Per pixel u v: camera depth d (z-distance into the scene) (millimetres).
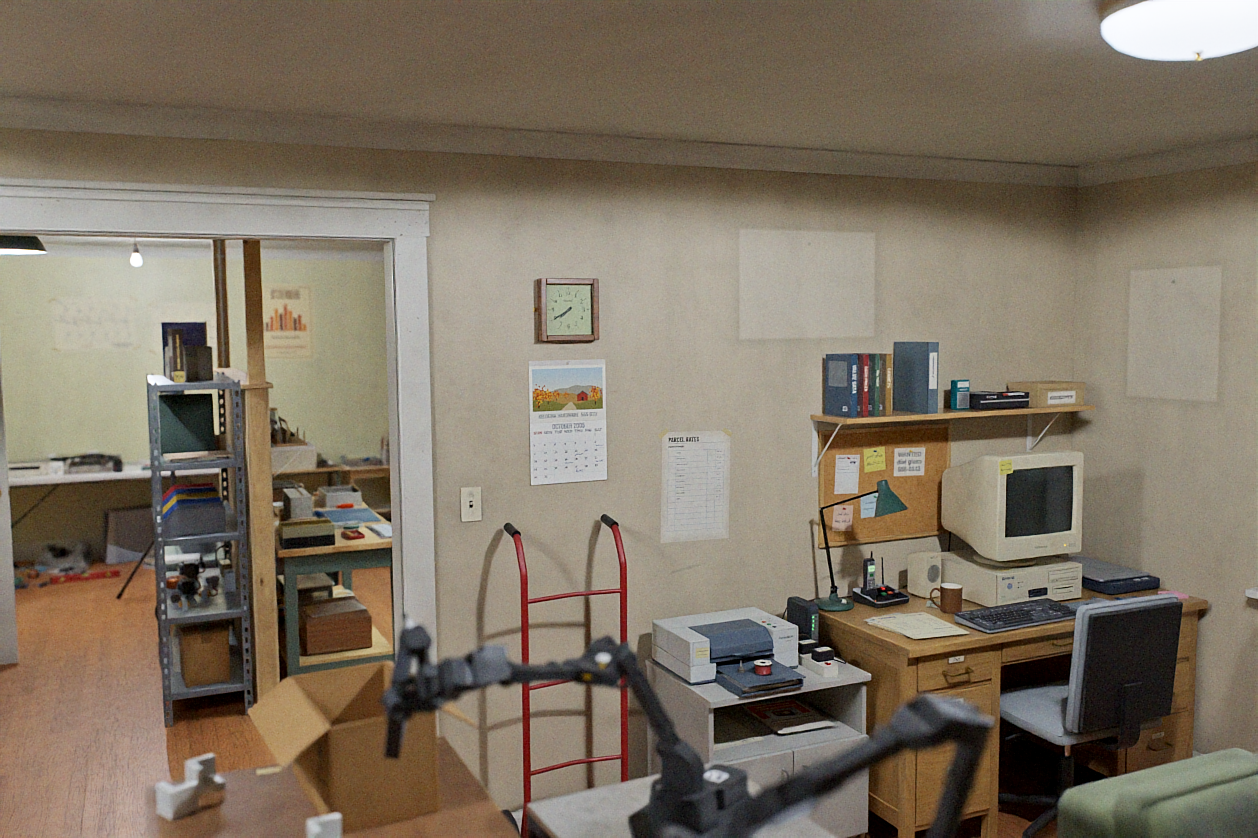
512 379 3614
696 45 2450
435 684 1778
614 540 3811
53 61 2538
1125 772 4002
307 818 2106
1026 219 4478
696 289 3872
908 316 4266
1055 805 3787
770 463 4053
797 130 3564
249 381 4936
